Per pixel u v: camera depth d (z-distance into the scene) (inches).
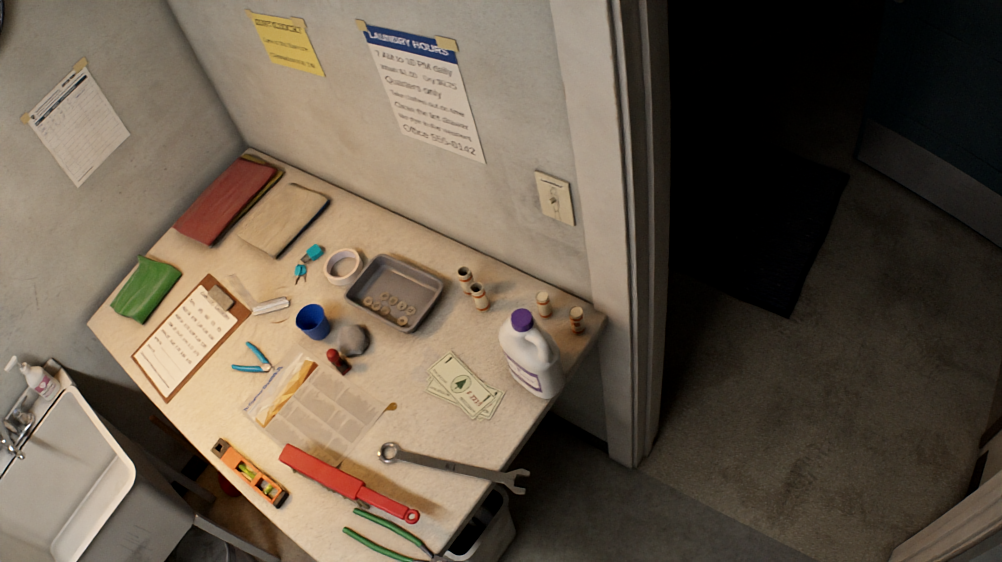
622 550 75.14
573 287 55.07
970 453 69.43
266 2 49.12
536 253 54.54
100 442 68.88
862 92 111.84
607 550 75.55
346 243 64.40
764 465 77.21
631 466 80.10
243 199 69.96
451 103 45.22
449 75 42.79
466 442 49.87
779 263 93.79
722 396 84.12
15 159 52.65
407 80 46.21
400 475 49.23
